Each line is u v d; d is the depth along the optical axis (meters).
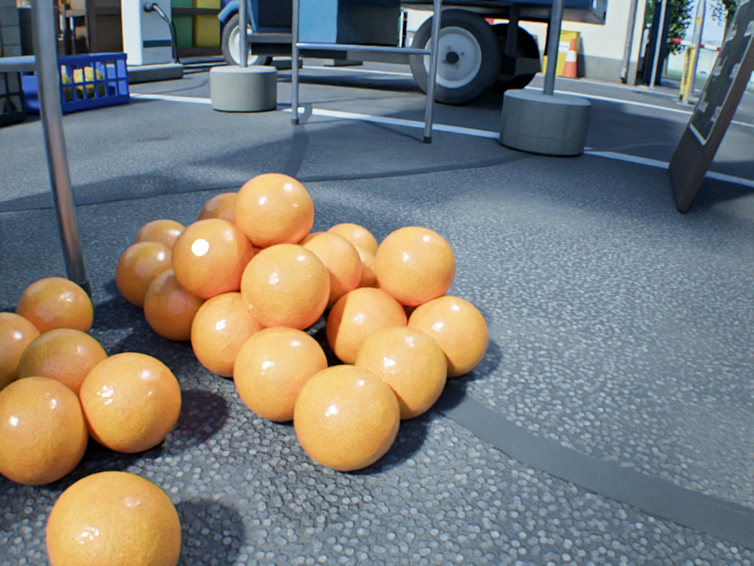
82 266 0.537
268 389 0.363
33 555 0.261
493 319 0.561
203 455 0.357
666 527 0.307
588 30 6.453
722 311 0.599
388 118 1.858
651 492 0.335
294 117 1.630
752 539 0.288
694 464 0.360
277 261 0.398
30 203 0.845
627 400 0.436
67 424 0.300
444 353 0.426
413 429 0.397
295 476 0.346
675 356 0.503
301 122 1.690
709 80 1.218
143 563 0.223
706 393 0.444
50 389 0.307
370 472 0.354
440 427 0.400
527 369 0.477
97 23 3.968
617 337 0.535
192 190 0.940
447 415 0.411
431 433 0.394
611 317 0.576
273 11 3.094
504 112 1.460
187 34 4.901
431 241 0.446
